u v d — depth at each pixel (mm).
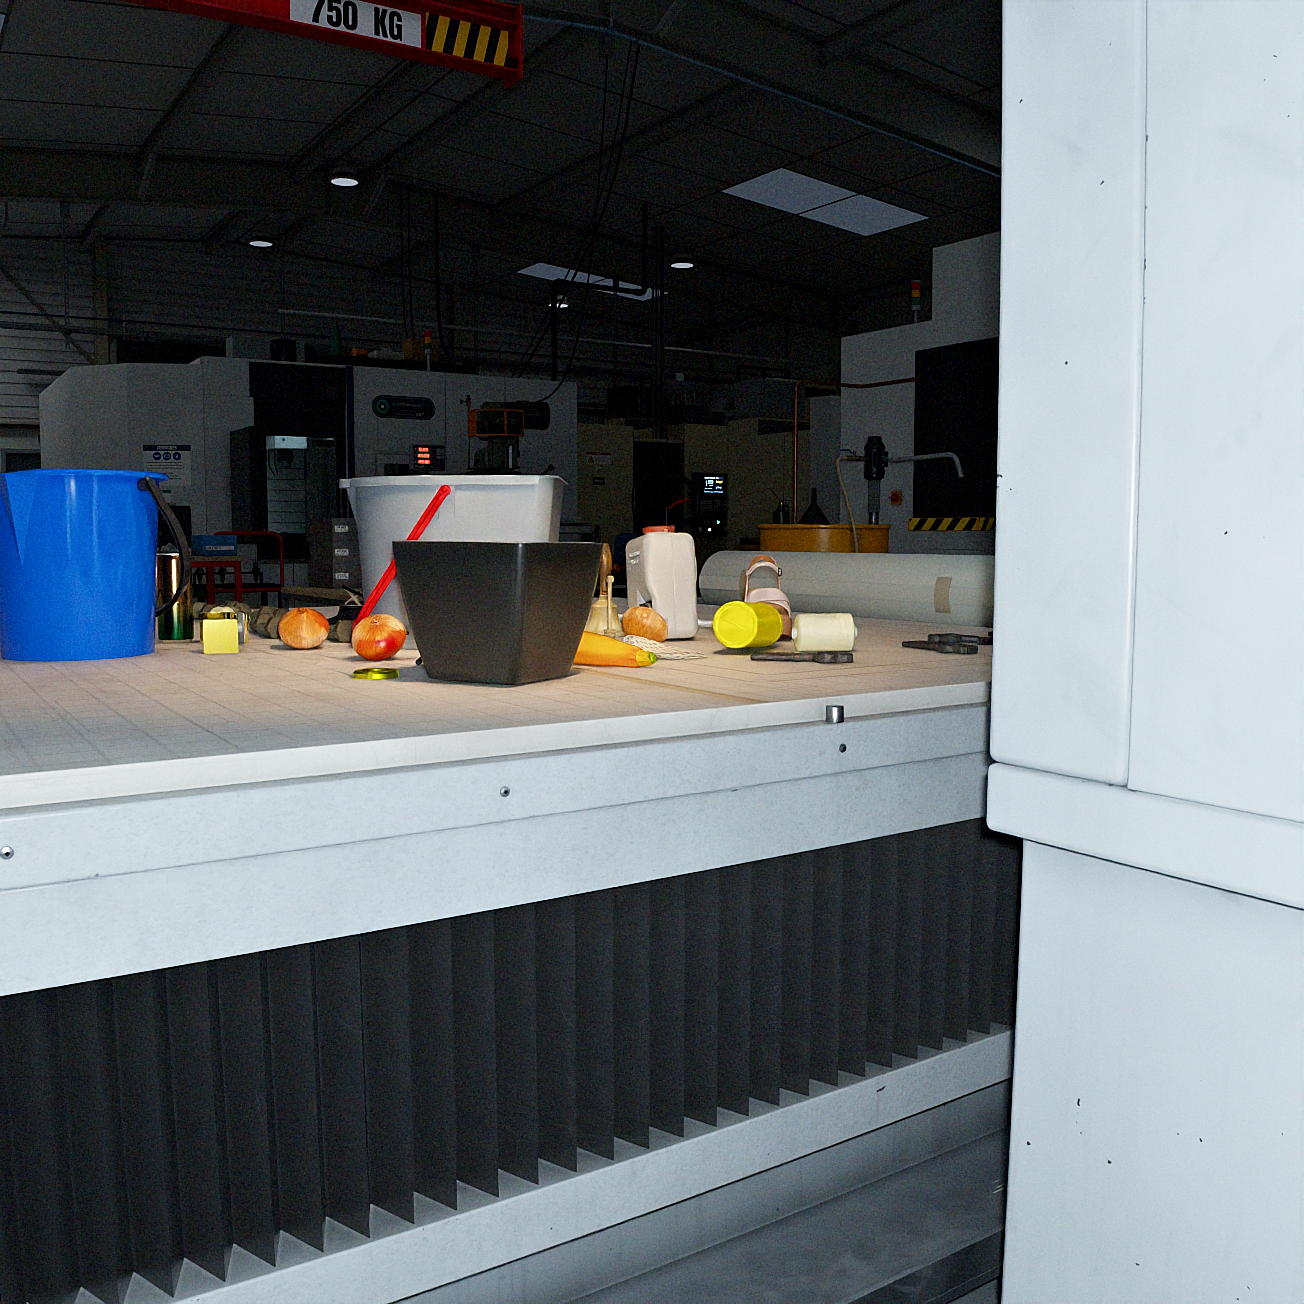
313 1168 1018
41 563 1647
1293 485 792
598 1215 1172
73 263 15592
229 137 11974
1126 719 915
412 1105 1114
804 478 12305
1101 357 912
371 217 13720
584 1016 1190
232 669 1569
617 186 13468
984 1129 1675
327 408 9302
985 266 6357
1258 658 820
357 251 16936
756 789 1231
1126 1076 983
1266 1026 878
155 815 903
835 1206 1494
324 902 988
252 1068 990
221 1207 973
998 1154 1618
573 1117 1157
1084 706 943
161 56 9632
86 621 1676
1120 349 897
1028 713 990
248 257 16851
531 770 1080
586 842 1124
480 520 1807
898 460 5343
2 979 856
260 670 1557
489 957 1094
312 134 12142
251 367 8912
